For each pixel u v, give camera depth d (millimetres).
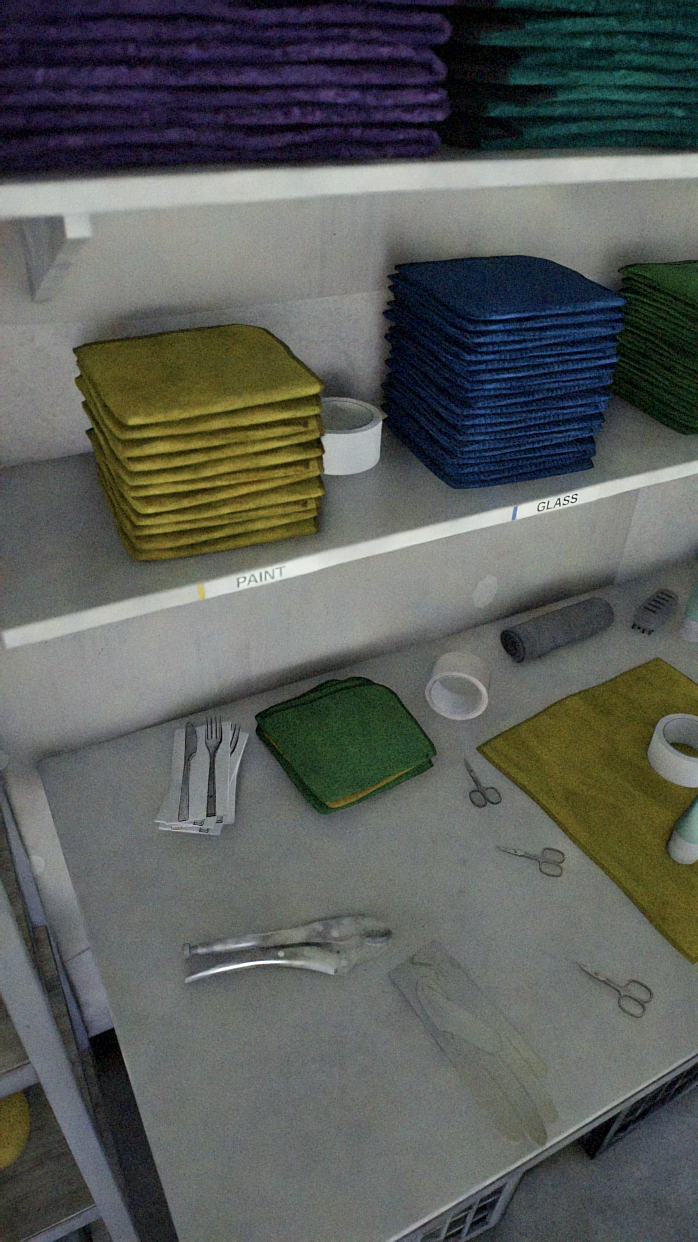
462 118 719
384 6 603
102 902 986
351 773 1106
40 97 508
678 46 697
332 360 1021
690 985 927
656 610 1432
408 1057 854
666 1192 1520
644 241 1140
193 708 1245
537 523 1370
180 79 533
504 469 903
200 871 1026
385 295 1004
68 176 530
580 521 1419
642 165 708
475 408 845
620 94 688
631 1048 868
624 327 845
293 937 941
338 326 998
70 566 755
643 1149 1579
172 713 1231
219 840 1064
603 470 948
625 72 678
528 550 1398
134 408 678
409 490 892
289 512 789
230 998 898
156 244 849
